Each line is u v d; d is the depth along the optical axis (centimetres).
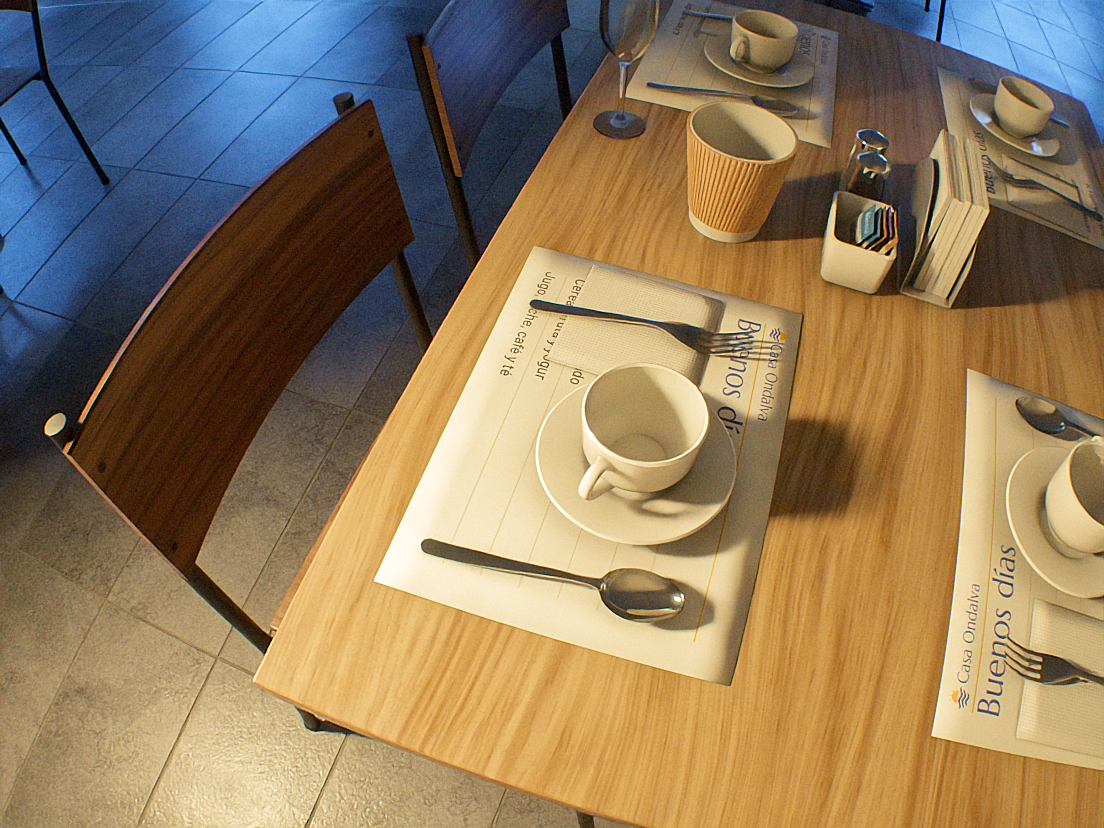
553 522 57.3
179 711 118.8
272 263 72.0
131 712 117.9
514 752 47.8
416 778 114.9
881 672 50.5
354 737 118.3
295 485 144.7
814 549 56.1
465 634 52.4
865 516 57.6
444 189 192.9
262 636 80.6
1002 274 73.9
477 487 58.8
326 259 79.1
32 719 114.8
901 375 65.6
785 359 66.1
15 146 202.2
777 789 46.1
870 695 49.5
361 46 238.4
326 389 157.3
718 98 89.6
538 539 56.5
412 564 55.2
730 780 46.6
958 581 54.2
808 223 76.6
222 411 69.6
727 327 68.1
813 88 92.6
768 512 57.8
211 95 224.3
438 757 47.5
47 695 117.8
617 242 74.0
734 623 52.9
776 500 58.5
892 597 53.7
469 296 69.8
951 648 51.1
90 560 134.0
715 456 58.3
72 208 194.0
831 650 51.6
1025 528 54.5
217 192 194.4
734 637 52.3
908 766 46.4
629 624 52.9
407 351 163.0
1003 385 65.2
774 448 61.0
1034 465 57.8
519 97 218.0
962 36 268.0
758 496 58.6
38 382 158.2
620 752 47.8
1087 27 305.5
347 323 167.3
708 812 45.4
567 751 47.9
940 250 66.7
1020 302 71.6
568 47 236.7
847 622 52.7
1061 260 76.1
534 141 205.0
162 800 109.5
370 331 166.0
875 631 52.3
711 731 48.5
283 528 139.5
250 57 237.9
